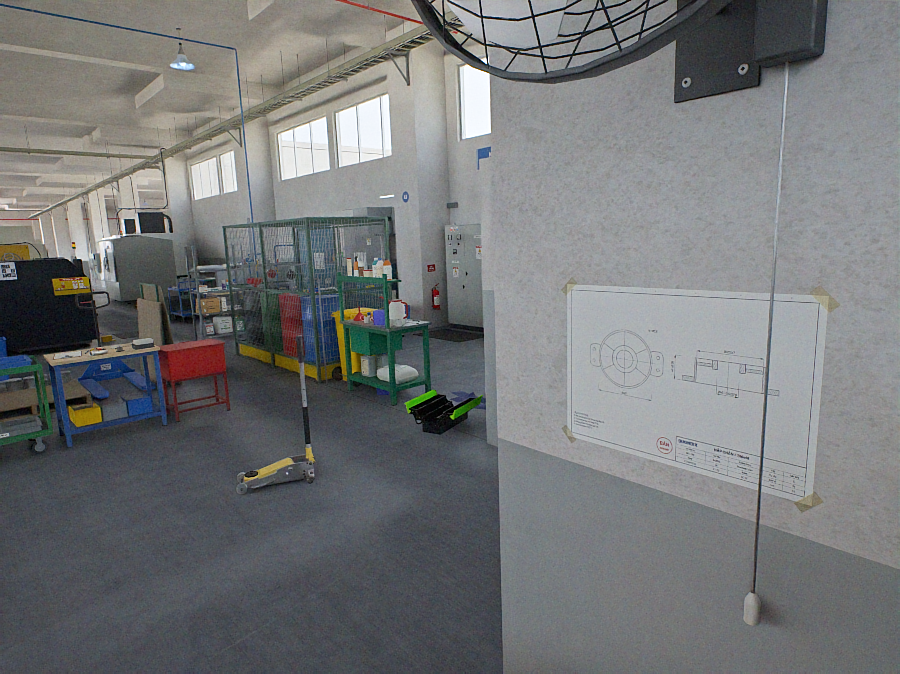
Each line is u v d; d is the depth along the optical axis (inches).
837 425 29.65
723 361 33.62
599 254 38.96
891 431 27.93
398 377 244.82
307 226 270.51
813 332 29.84
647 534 39.32
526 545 48.56
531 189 42.58
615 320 38.75
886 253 27.06
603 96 37.01
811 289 29.64
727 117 31.51
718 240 32.84
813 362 30.05
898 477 27.99
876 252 27.35
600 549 42.60
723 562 35.45
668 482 37.52
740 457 33.68
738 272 32.27
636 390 38.31
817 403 30.19
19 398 256.93
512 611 51.17
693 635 37.77
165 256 753.74
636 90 35.26
